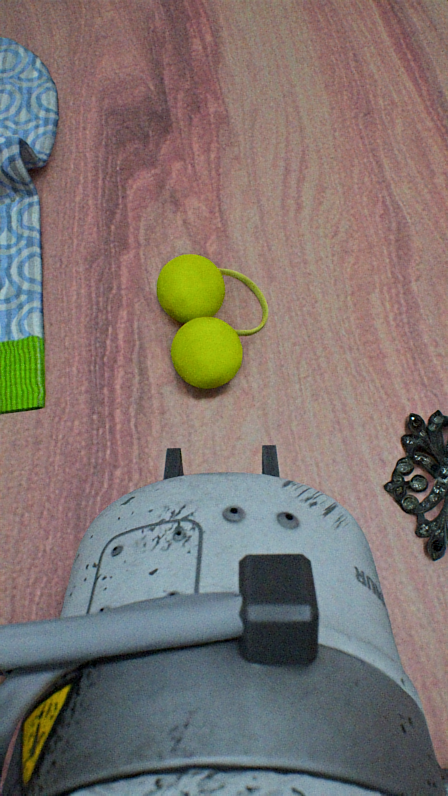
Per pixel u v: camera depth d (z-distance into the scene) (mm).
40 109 331
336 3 352
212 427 263
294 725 89
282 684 93
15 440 267
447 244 289
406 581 235
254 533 134
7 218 306
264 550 130
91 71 346
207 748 85
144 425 265
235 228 300
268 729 88
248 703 90
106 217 308
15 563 247
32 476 260
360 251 290
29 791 92
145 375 274
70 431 267
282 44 343
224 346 247
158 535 136
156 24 356
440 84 325
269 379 269
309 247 293
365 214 298
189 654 97
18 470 262
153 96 336
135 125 329
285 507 142
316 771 85
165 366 275
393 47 337
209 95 333
